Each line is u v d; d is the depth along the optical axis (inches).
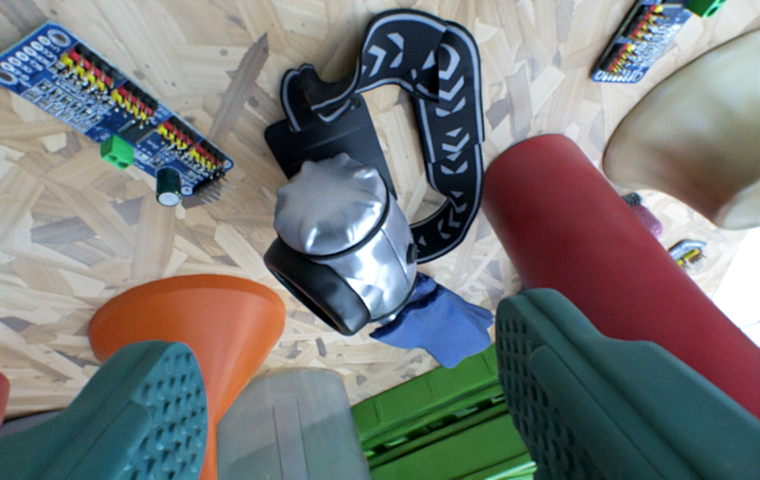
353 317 5.93
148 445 2.83
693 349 5.81
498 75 7.08
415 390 15.82
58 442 2.40
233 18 5.43
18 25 5.09
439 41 6.10
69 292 8.21
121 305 8.51
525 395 3.28
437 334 11.99
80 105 5.59
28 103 5.64
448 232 8.77
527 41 6.76
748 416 2.11
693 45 7.77
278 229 5.70
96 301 8.57
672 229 12.61
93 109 5.67
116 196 6.90
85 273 7.95
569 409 2.32
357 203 5.45
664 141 8.38
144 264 8.16
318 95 5.64
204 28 5.44
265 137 6.69
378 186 5.66
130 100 5.36
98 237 7.42
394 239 5.88
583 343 2.67
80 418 2.55
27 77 5.28
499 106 7.56
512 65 7.01
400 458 15.03
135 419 2.61
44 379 10.03
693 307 6.16
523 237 7.69
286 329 11.21
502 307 3.59
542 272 7.31
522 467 13.64
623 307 6.31
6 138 5.90
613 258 6.67
